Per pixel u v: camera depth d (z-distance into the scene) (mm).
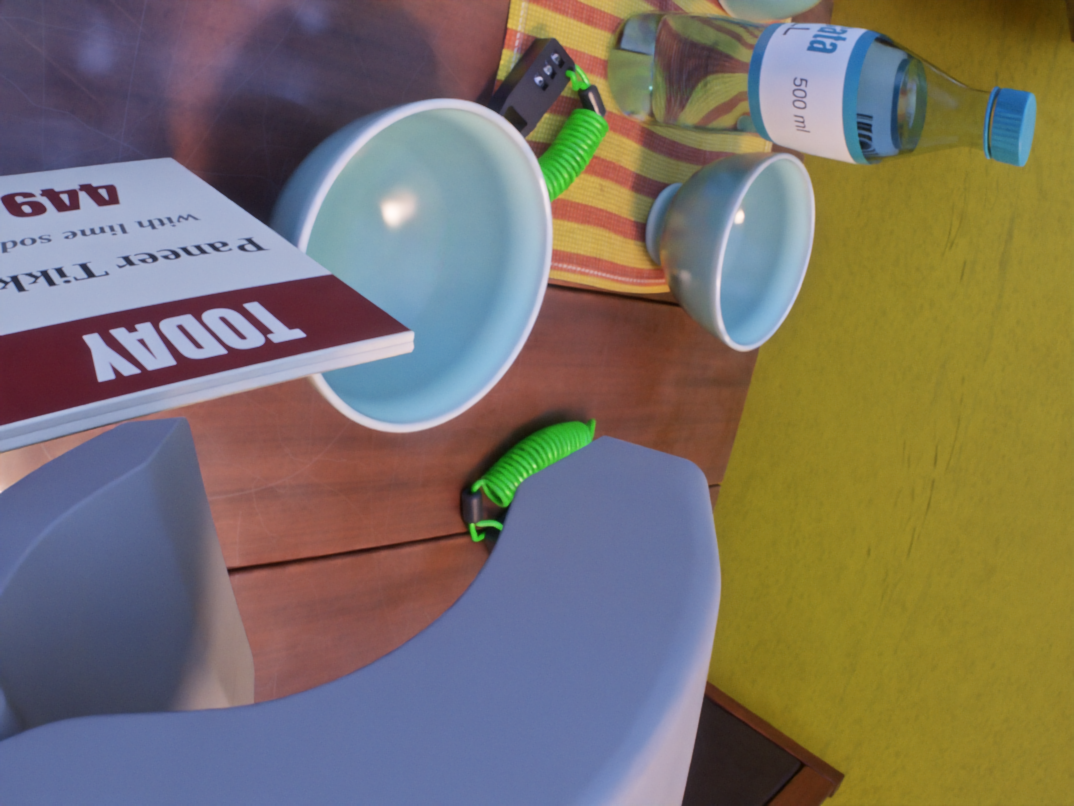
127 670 109
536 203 315
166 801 58
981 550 1063
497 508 466
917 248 1123
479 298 338
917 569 1127
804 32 346
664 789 75
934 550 1111
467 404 315
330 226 312
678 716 71
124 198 226
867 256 1175
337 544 385
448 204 330
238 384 162
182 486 131
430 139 303
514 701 69
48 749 61
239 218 230
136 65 245
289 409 342
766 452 1291
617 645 76
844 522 1206
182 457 133
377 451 387
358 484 384
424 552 432
